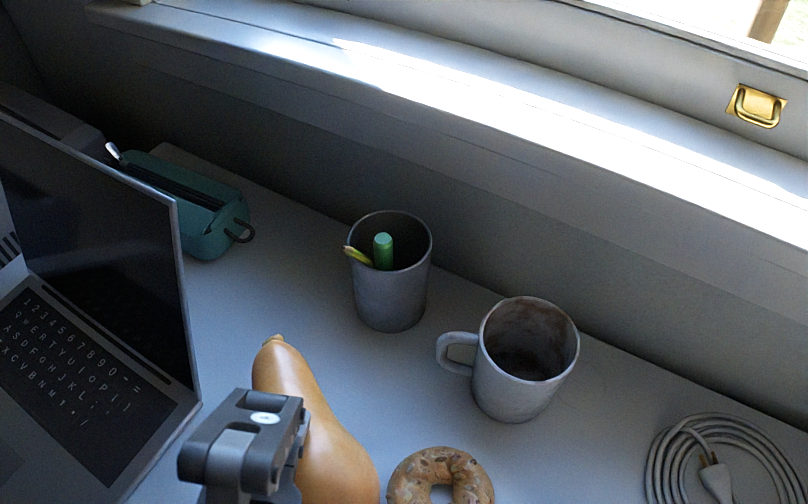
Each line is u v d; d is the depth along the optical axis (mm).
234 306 535
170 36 507
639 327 489
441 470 399
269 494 121
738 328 417
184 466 117
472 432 443
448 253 578
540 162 370
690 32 350
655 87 391
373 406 460
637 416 447
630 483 404
